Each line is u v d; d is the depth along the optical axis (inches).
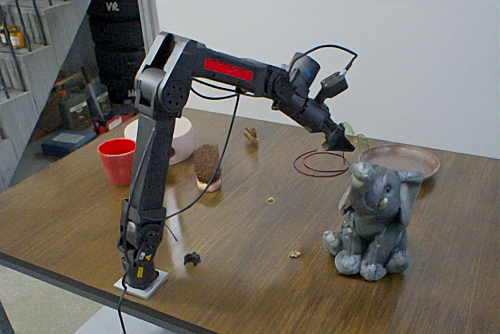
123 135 63.57
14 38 110.44
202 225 46.33
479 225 44.23
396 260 37.90
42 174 56.05
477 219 44.98
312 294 38.09
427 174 51.41
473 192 48.67
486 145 53.63
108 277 40.90
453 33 49.35
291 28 56.86
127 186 52.92
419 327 34.86
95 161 58.03
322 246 42.87
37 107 113.68
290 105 40.58
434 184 50.23
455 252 41.34
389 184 35.06
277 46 58.84
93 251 43.89
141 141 34.29
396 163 53.67
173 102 32.48
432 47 50.94
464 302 36.62
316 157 56.17
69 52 167.51
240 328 35.60
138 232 36.14
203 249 43.35
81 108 144.93
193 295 38.65
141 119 33.88
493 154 53.80
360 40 53.95
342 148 43.05
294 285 39.02
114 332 68.36
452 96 52.58
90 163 57.67
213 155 53.77
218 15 60.28
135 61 150.00
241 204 48.95
